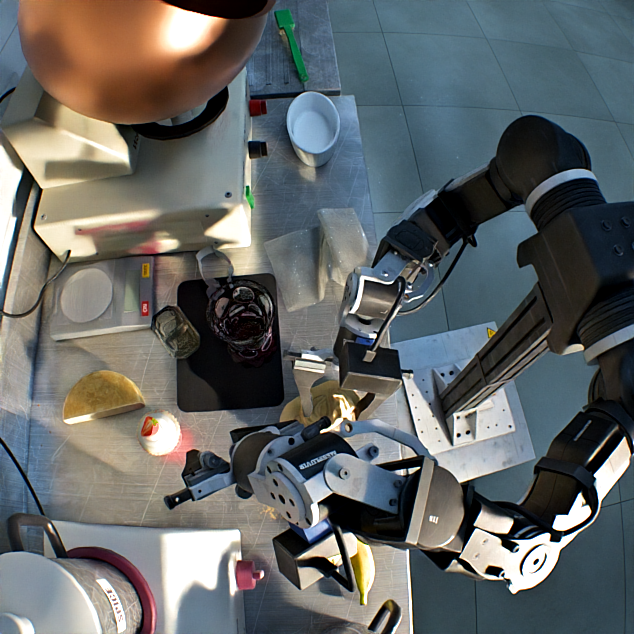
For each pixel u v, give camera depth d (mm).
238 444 428
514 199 609
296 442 400
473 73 2248
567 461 422
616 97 2227
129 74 486
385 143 2058
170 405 763
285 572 395
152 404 763
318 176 918
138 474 722
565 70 2292
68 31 433
